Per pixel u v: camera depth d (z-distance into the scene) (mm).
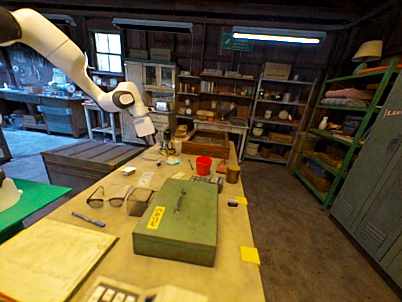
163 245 411
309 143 2737
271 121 2734
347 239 1468
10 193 580
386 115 1268
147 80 3065
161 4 2565
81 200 615
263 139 2924
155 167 947
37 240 431
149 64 2816
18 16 439
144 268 405
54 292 329
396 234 1087
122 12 2948
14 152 2421
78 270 372
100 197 643
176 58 3091
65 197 1602
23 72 3478
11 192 585
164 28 2127
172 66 2773
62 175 1521
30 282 341
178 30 2174
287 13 2377
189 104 3278
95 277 374
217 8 2478
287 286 1032
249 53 2888
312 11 2329
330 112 2689
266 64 2482
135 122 829
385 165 1222
